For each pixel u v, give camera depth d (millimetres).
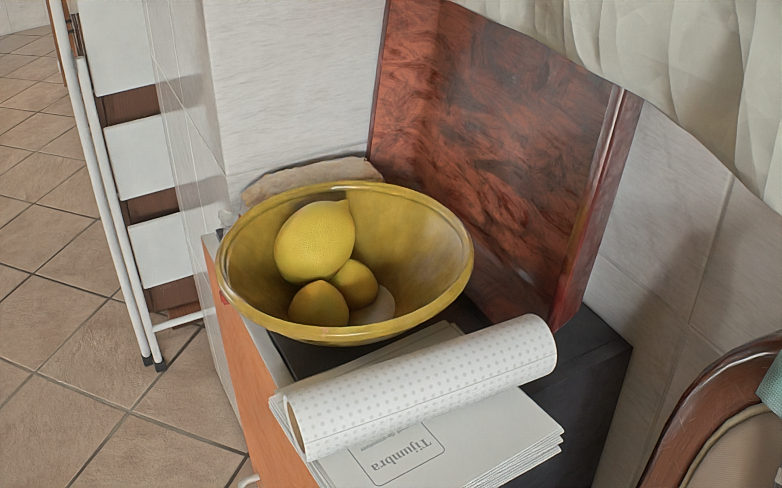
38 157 2633
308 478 621
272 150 823
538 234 685
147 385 1623
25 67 3568
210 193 956
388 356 622
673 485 489
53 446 1454
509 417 562
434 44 798
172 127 1163
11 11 4102
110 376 1644
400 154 872
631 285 651
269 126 804
